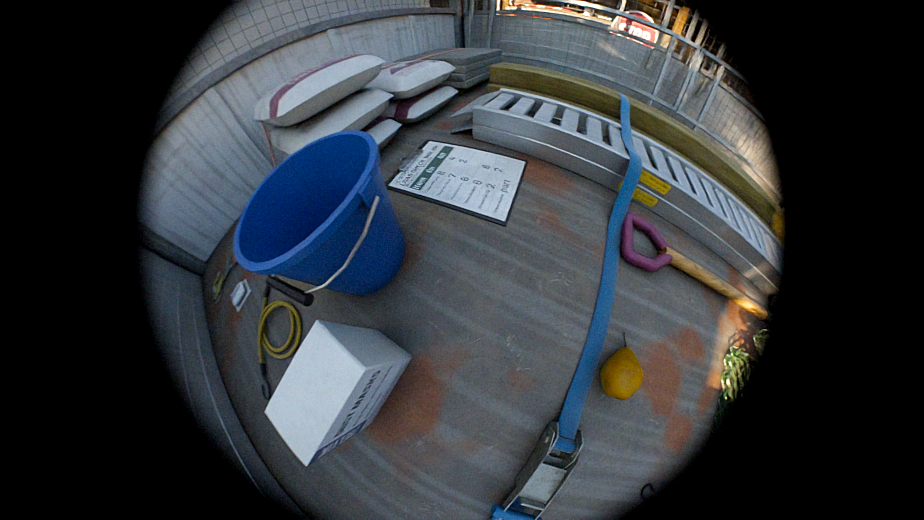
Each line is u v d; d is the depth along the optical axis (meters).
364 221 0.176
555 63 0.793
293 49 0.356
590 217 0.351
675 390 0.146
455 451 0.163
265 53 0.278
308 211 0.267
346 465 0.138
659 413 0.135
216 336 0.223
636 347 0.208
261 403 0.169
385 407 0.199
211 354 0.187
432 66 0.494
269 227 0.192
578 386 0.194
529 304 0.272
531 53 0.895
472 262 0.317
